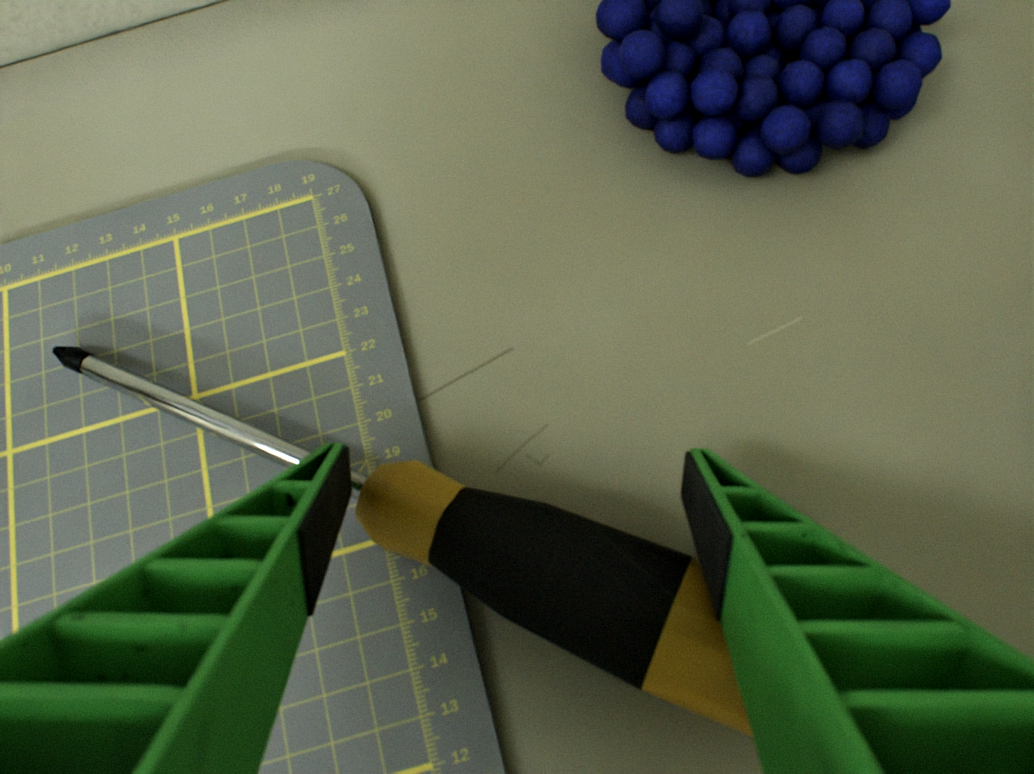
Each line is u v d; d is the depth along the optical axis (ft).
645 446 0.617
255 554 0.435
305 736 0.554
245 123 0.769
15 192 0.765
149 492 0.629
